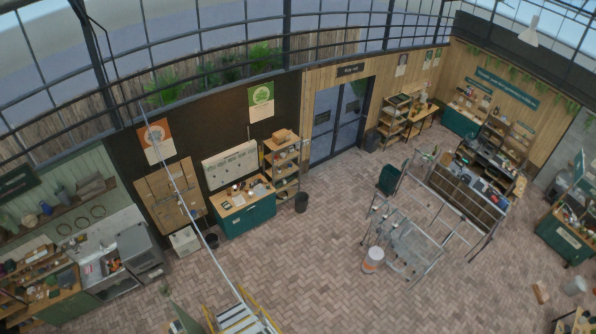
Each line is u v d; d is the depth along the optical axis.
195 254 5.077
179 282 4.581
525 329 3.584
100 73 2.513
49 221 2.695
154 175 3.912
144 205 4.112
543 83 5.404
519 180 5.386
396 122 7.287
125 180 3.600
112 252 3.996
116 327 3.670
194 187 4.535
